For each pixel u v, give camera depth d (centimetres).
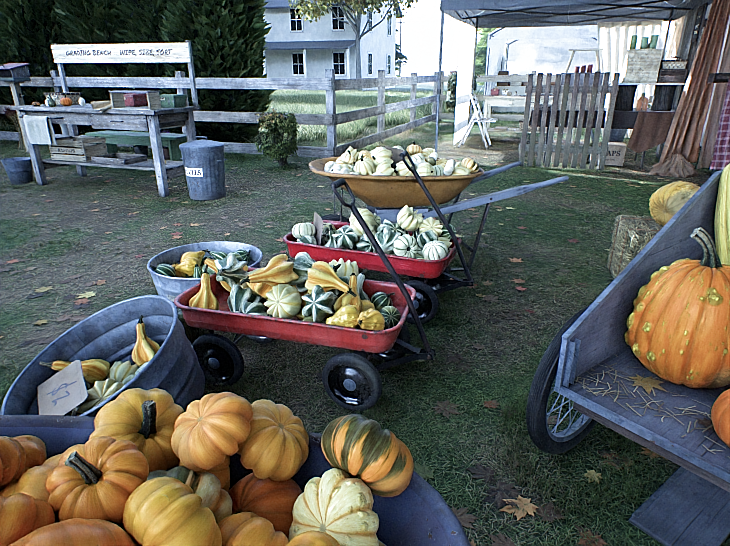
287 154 640.8
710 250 129.7
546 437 150.4
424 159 301.5
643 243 265.5
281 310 178.6
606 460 160.6
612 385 138.6
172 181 575.8
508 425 174.9
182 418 59.1
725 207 158.3
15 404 154.9
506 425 174.6
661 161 599.5
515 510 142.5
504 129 887.3
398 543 61.7
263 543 49.8
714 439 118.4
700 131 583.7
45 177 556.9
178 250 274.3
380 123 867.9
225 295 219.6
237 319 183.3
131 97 516.8
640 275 148.6
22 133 759.5
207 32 758.8
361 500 53.6
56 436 71.3
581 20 850.0
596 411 130.0
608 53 845.8
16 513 46.2
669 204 264.5
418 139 928.0
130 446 54.6
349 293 184.0
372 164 286.5
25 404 158.3
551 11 857.3
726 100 310.0
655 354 134.6
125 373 173.8
